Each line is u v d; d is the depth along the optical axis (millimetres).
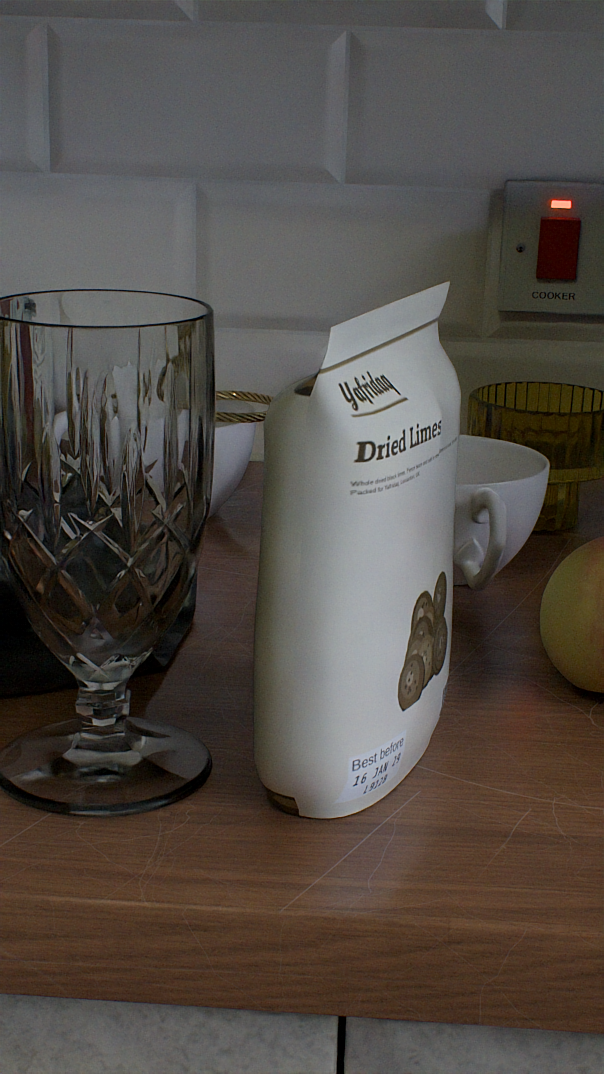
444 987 541
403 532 582
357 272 1069
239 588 851
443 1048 571
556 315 1068
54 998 577
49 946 547
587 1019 540
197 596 837
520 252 1047
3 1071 588
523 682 737
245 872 562
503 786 633
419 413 582
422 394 588
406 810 611
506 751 664
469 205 1051
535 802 620
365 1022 570
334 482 556
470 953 536
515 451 904
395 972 540
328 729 580
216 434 923
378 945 538
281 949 541
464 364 1083
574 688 731
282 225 1063
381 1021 570
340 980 543
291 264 1071
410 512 584
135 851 574
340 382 552
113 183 1067
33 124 1057
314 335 1088
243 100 1041
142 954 546
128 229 1072
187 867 564
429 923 534
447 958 537
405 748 616
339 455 553
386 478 565
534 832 597
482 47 1021
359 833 592
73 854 571
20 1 1034
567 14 1011
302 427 553
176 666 744
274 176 1057
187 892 548
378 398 564
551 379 1081
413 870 567
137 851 575
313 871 564
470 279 1065
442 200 1053
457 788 630
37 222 1075
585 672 700
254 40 1030
